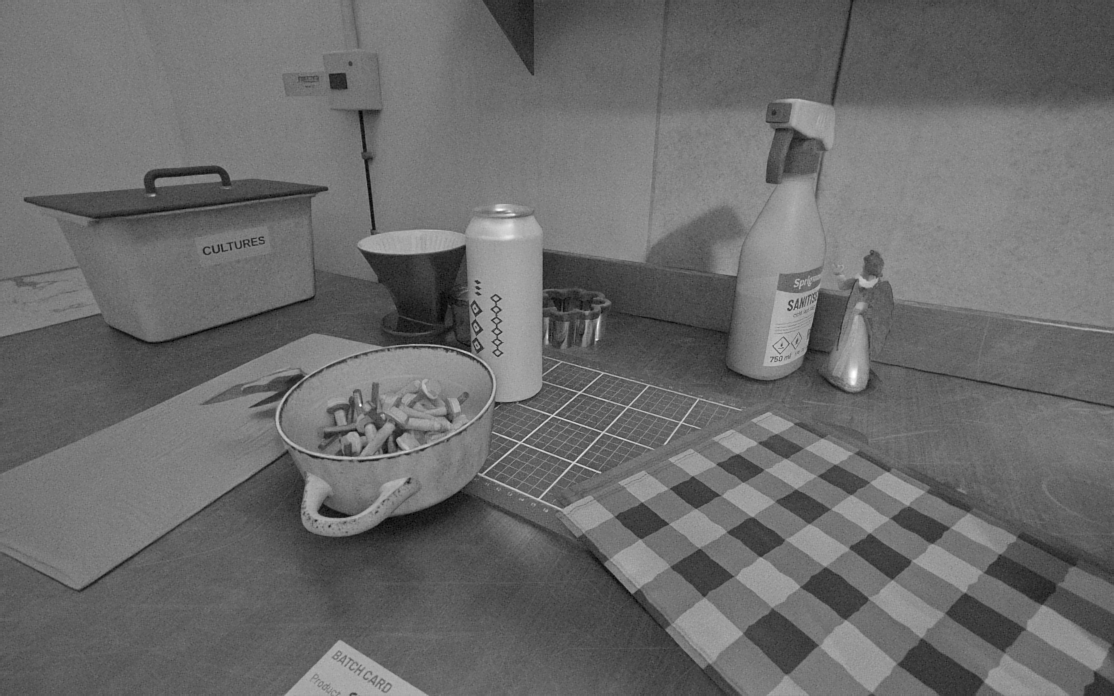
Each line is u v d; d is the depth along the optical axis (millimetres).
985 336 524
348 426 385
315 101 995
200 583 305
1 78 1020
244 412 474
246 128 1124
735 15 608
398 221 985
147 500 366
